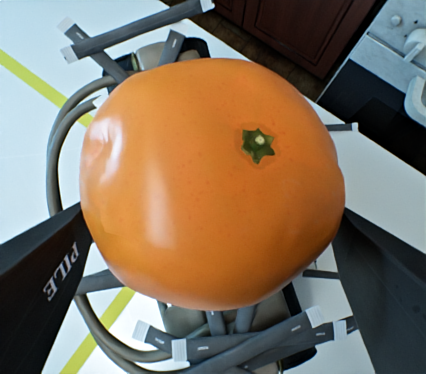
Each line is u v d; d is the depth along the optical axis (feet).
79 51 0.781
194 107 0.243
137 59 0.875
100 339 0.740
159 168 0.227
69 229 0.279
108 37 0.774
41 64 1.673
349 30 3.143
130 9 1.721
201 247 0.228
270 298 0.727
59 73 1.665
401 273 0.229
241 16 3.951
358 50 1.943
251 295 0.256
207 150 0.234
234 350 0.656
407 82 1.920
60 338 1.468
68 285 0.287
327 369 1.447
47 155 0.840
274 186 0.242
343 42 3.314
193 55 0.818
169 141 0.232
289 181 0.245
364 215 1.553
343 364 1.451
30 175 1.583
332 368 1.448
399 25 1.647
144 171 0.227
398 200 1.564
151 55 0.868
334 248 0.327
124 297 1.494
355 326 0.755
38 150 1.603
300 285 1.503
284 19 3.582
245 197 0.235
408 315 0.224
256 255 0.237
